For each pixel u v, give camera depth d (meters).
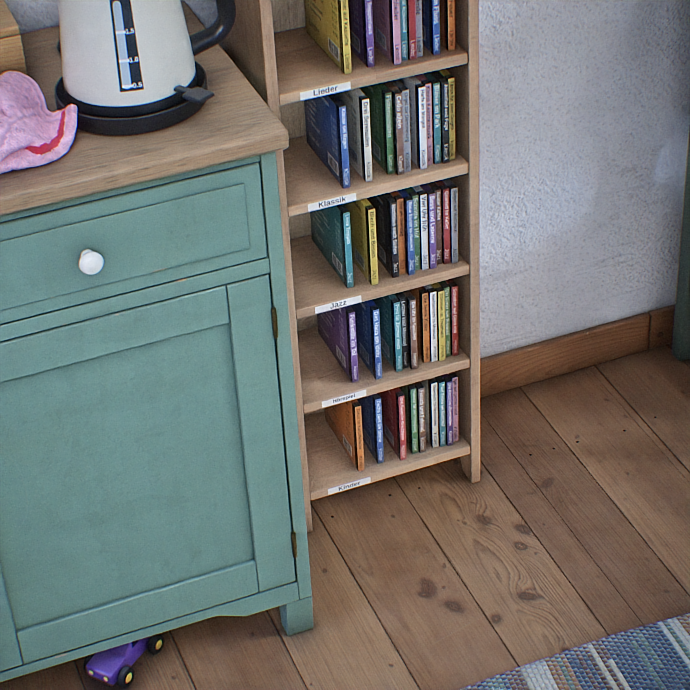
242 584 2.320
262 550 2.299
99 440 2.103
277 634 2.424
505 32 2.490
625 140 2.684
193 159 1.910
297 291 2.401
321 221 2.436
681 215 2.815
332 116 2.260
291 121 2.407
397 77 2.218
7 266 1.912
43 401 2.040
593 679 2.312
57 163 1.900
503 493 2.650
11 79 1.970
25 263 1.918
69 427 2.075
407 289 2.416
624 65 2.604
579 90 2.597
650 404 2.814
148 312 2.020
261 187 1.994
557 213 2.713
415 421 2.587
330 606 2.465
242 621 2.448
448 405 2.586
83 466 2.116
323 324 2.566
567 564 2.512
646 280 2.865
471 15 2.207
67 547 2.177
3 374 1.991
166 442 2.145
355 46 2.241
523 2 2.473
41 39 2.168
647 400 2.823
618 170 2.712
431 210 2.374
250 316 2.080
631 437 2.746
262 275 2.057
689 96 2.685
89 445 2.102
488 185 2.630
